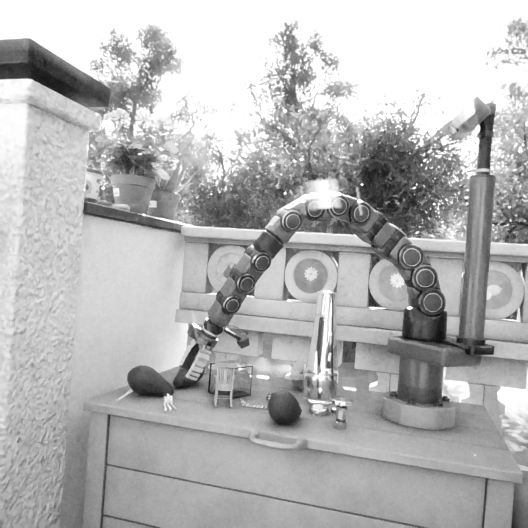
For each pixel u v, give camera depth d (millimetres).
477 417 1252
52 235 1093
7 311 1000
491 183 1105
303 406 1238
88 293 1252
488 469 916
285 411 1049
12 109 1007
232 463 1068
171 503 1104
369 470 992
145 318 1534
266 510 1046
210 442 1082
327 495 1013
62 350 1152
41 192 1052
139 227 1463
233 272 1129
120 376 1421
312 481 1022
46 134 1054
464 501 944
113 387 1391
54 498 1160
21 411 1040
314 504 1020
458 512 947
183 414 1103
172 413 1104
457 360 1083
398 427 1122
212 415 1111
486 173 1115
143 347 1534
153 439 1118
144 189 1546
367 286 1530
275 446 976
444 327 1164
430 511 960
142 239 1483
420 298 1154
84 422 1272
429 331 1149
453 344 1115
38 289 1064
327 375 1266
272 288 1609
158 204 1720
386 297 1518
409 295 1209
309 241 1537
